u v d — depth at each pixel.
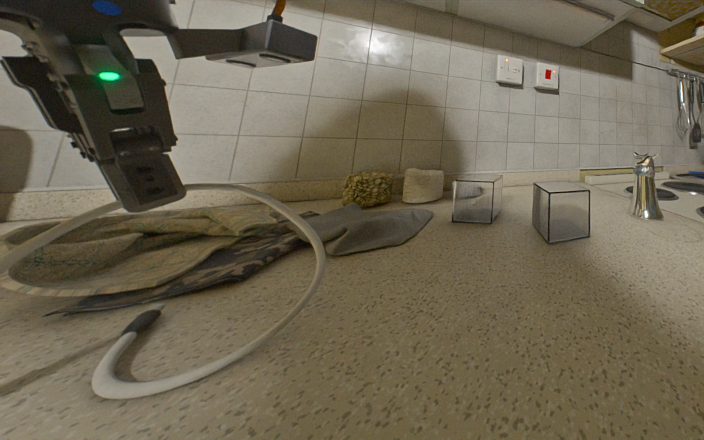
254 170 0.446
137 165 0.142
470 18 0.676
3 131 0.335
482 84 0.675
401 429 0.111
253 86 0.457
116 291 0.183
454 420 0.115
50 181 0.348
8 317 0.167
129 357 0.141
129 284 0.188
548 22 0.684
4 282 0.164
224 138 0.433
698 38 0.937
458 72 0.646
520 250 0.292
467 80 0.656
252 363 0.140
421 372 0.138
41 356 0.140
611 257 0.282
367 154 0.531
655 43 1.085
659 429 0.114
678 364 0.148
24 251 0.120
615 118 0.913
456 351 0.152
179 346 0.149
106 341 0.151
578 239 0.330
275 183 0.452
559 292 0.214
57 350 0.144
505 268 0.250
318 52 0.509
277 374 0.134
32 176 0.342
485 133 0.664
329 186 0.489
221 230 0.277
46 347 0.146
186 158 0.410
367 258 0.261
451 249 0.289
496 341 0.160
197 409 0.116
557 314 0.187
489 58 0.693
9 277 0.166
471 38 0.674
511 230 0.354
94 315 0.171
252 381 0.130
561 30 0.732
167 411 0.115
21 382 0.126
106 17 0.124
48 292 0.170
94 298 0.179
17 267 0.172
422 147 0.585
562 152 0.780
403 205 0.462
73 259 0.197
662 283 0.233
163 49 0.410
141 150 0.136
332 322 0.172
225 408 0.117
